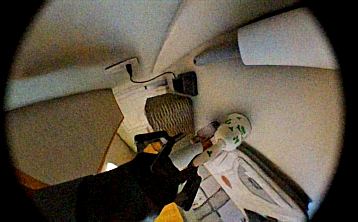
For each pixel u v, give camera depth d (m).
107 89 0.352
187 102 0.266
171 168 0.074
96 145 0.162
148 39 0.084
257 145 0.066
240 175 0.080
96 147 0.157
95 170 0.101
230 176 0.114
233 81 0.093
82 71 0.056
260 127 0.061
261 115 0.058
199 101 0.228
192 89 0.213
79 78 0.063
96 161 0.126
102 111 0.269
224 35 0.056
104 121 0.269
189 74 0.193
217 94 0.145
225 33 0.052
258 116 0.063
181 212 0.512
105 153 0.195
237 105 0.102
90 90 0.178
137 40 0.075
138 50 0.113
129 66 0.162
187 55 0.176
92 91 0.199
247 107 0.082
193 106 0.279
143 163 0.063
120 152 1.217
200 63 0.118
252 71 0.052
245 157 0.078
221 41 0.068
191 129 0.329
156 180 0.054
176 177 0.062
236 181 0.089
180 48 0.128
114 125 0.362
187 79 0.193
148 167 0.062
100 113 0.248
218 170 0.171
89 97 0.177
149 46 0.112
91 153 0.121
